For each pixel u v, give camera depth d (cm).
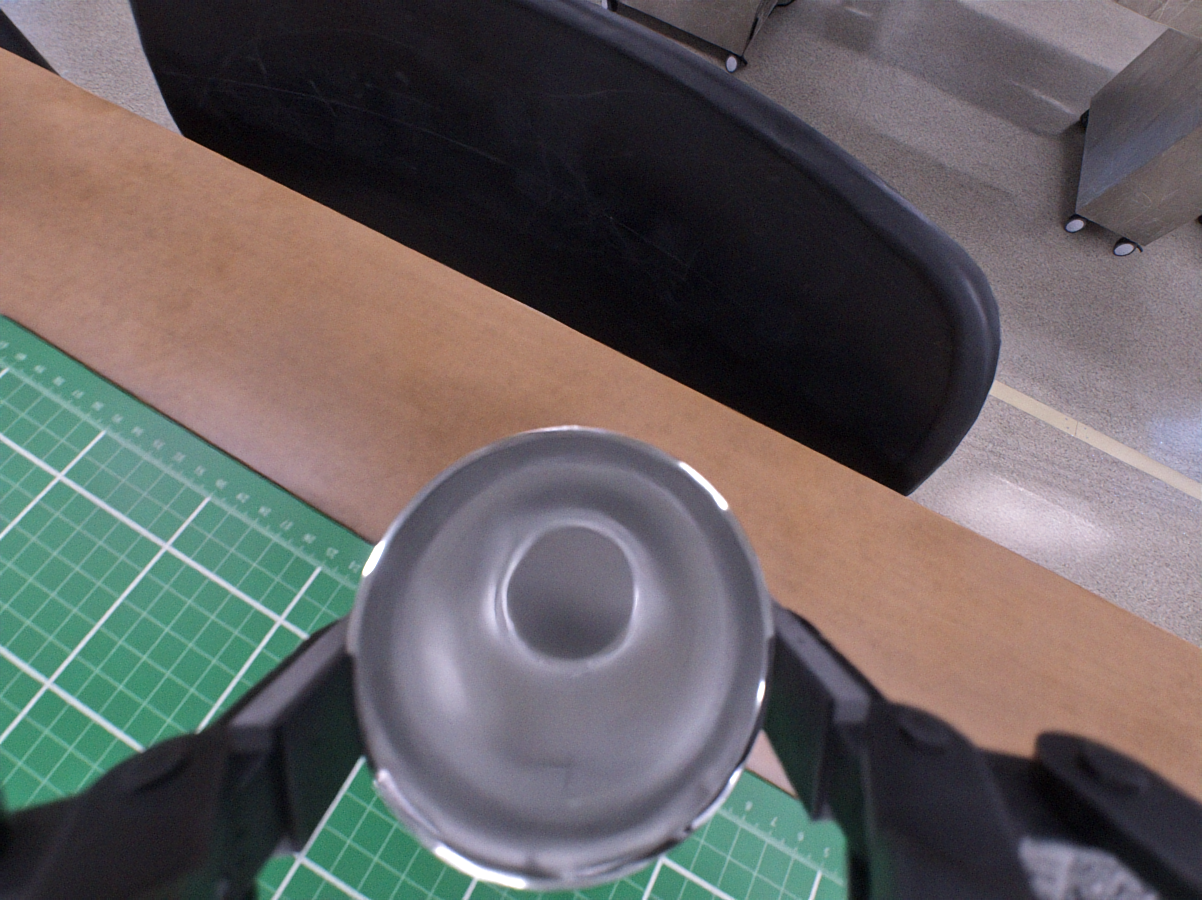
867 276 14.7
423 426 15.4
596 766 7.9
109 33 113.3
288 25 17.5
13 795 11.0
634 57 14.1
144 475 13.7
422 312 16.7
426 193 23.5
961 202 126.0
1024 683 14.9
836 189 13.5
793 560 15.3
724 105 13.8
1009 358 110.8
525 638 13.3
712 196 16.3
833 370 18.1
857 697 5.6
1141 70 122.0
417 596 7.8
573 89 15.9
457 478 7.4
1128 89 123.6
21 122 17.5
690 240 18.4
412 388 15.8
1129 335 117.6
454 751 7.2
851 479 16.5
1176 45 113.3
